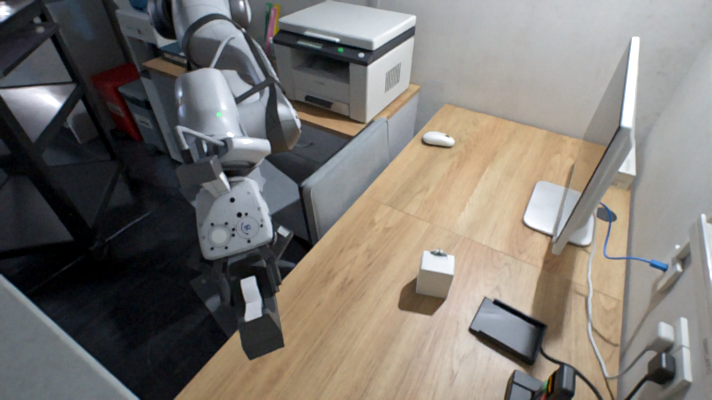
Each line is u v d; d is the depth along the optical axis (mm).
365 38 1167
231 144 484
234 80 1049
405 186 1144
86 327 1577
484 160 1253
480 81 1445
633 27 1111
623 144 634
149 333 1559
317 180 932
